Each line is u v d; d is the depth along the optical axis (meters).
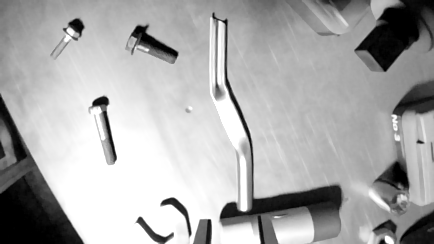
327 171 0.406
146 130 0.376
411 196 0.394
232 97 0.382
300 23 0.379
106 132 0.363
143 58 0.366
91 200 0.380
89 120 0.368
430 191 0.371
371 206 0.419
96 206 0.382
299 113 0.392
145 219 0.390
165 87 0.373
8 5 0.341
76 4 0.350
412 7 0.132
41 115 0.361
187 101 0.377
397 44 0.143
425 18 0.131
